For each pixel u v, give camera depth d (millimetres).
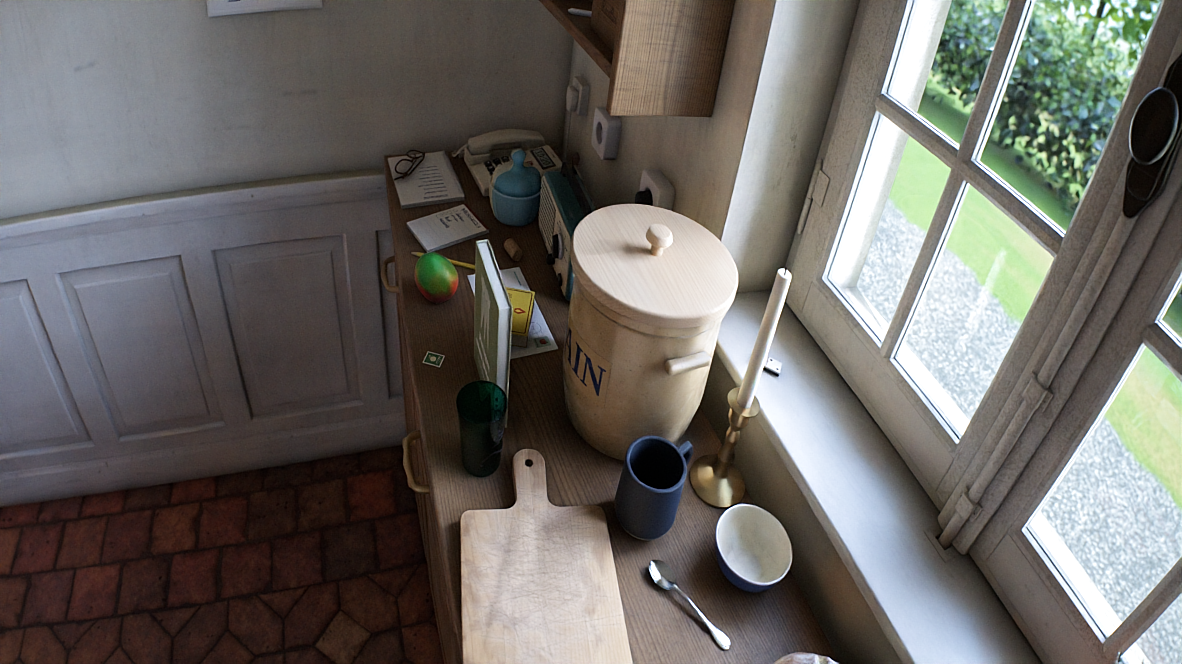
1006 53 617
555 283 1186
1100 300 525
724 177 956
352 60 1340
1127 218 479
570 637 677
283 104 1325
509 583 713
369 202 1526
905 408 823
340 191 1466
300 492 1803
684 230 890
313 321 1644
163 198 1282
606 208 899
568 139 1632
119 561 1491
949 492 754
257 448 1782
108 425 1522
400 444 2006
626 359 792
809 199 976
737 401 815
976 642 638
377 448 1976
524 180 1259
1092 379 551
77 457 1526
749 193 961
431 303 1086
